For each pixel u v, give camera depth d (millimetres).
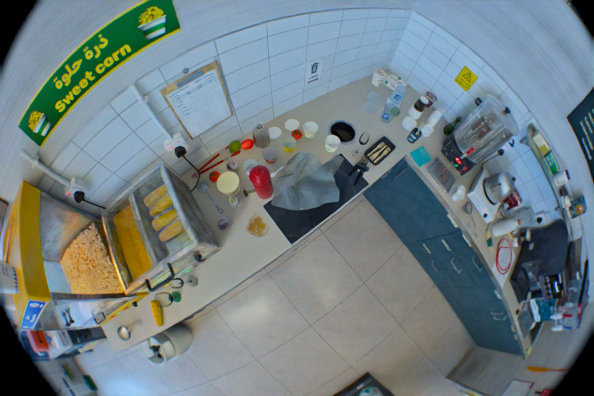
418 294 1530
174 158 736
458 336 1310
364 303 1499
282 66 778
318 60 870
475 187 910
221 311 1396
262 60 686
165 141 672
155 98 506
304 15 594
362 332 1391
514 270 747
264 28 560
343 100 1155
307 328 1396
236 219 839
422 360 1234
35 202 206
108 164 518
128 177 643
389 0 702
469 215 912
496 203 864
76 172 402
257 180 708
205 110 696
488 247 829
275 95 913
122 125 472
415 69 1164
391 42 1066
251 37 564
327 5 600
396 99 1082
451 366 1151
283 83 875
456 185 982
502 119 595
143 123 538
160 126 585
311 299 1500
